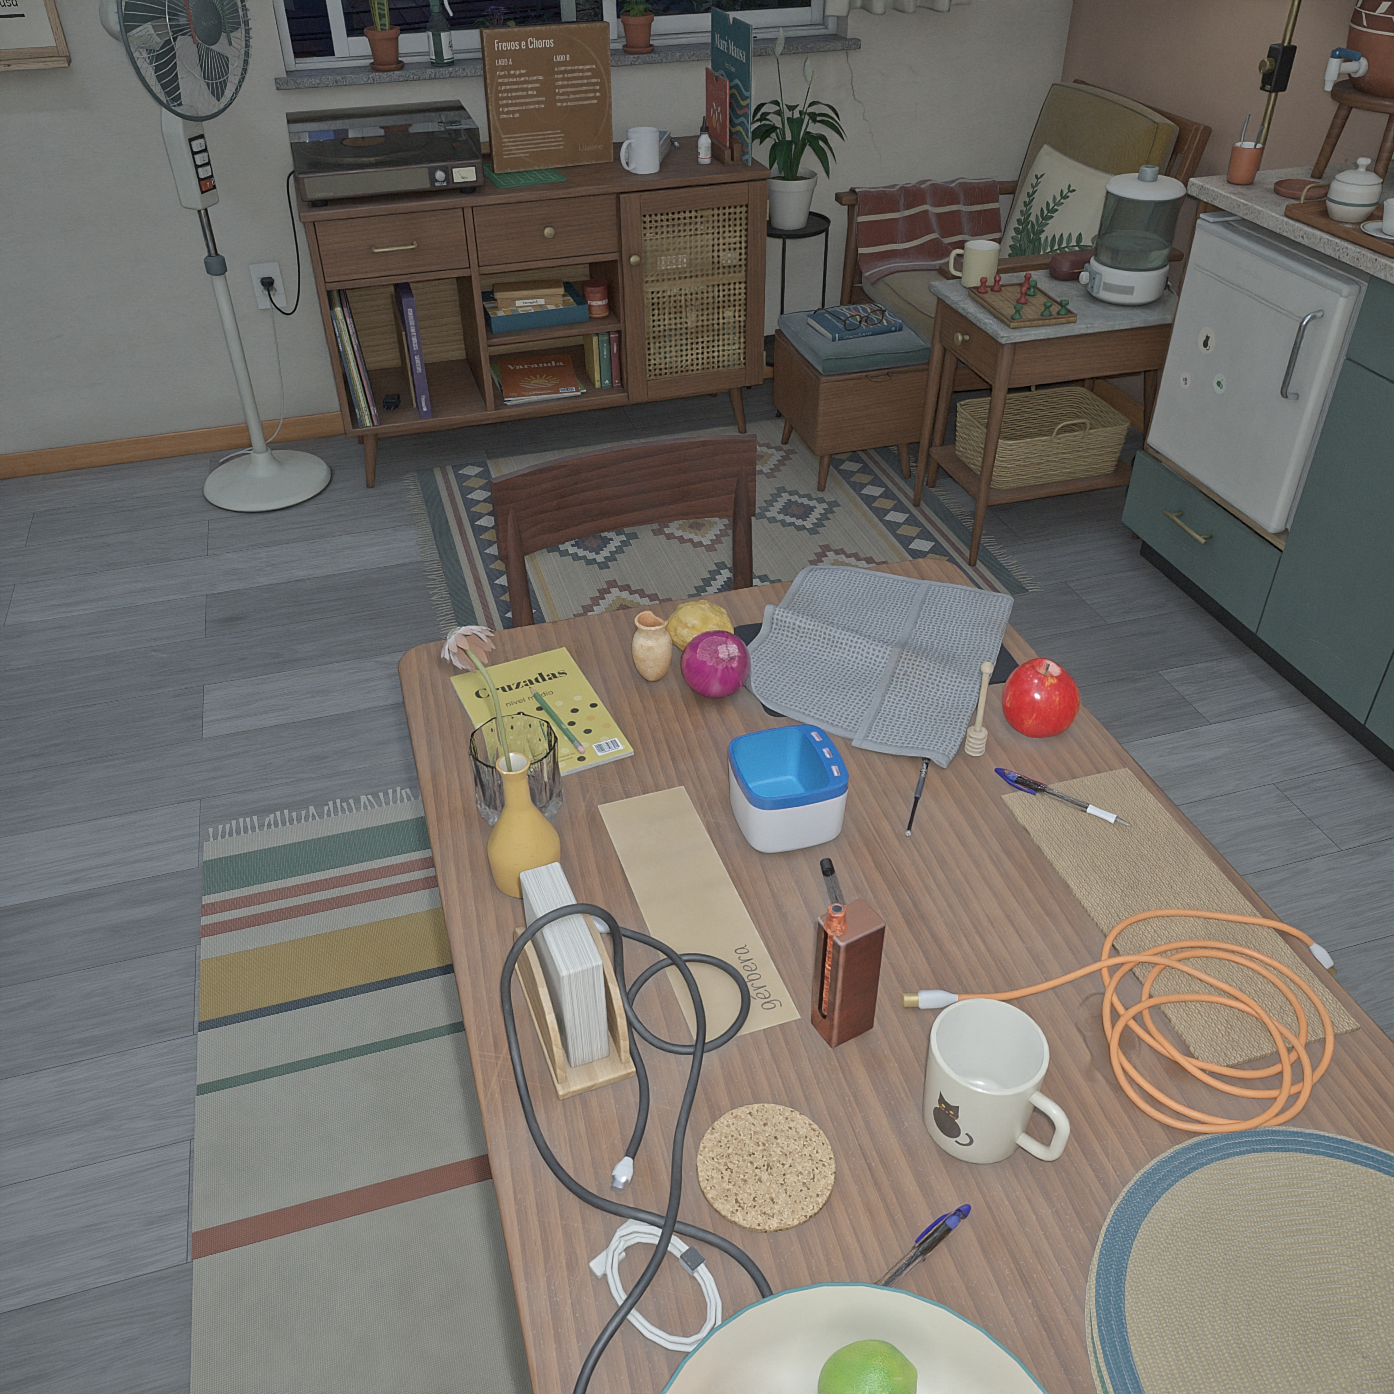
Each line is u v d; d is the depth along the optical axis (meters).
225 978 1.988
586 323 3.273
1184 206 3.227
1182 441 2.669
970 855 1.139
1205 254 2.492
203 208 2.903
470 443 3.564
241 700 2.590
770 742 1.179
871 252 3.517
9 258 3.119
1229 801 2.302
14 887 2.162
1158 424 2.738
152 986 1.982
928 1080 0.881
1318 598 2.380
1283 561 2.454
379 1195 1.682
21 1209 1.676
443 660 1.399
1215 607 2.781
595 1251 0.840
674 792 1.213
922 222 3.505
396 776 2.388
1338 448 2.262
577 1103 0.933
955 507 3.222
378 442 3.576
